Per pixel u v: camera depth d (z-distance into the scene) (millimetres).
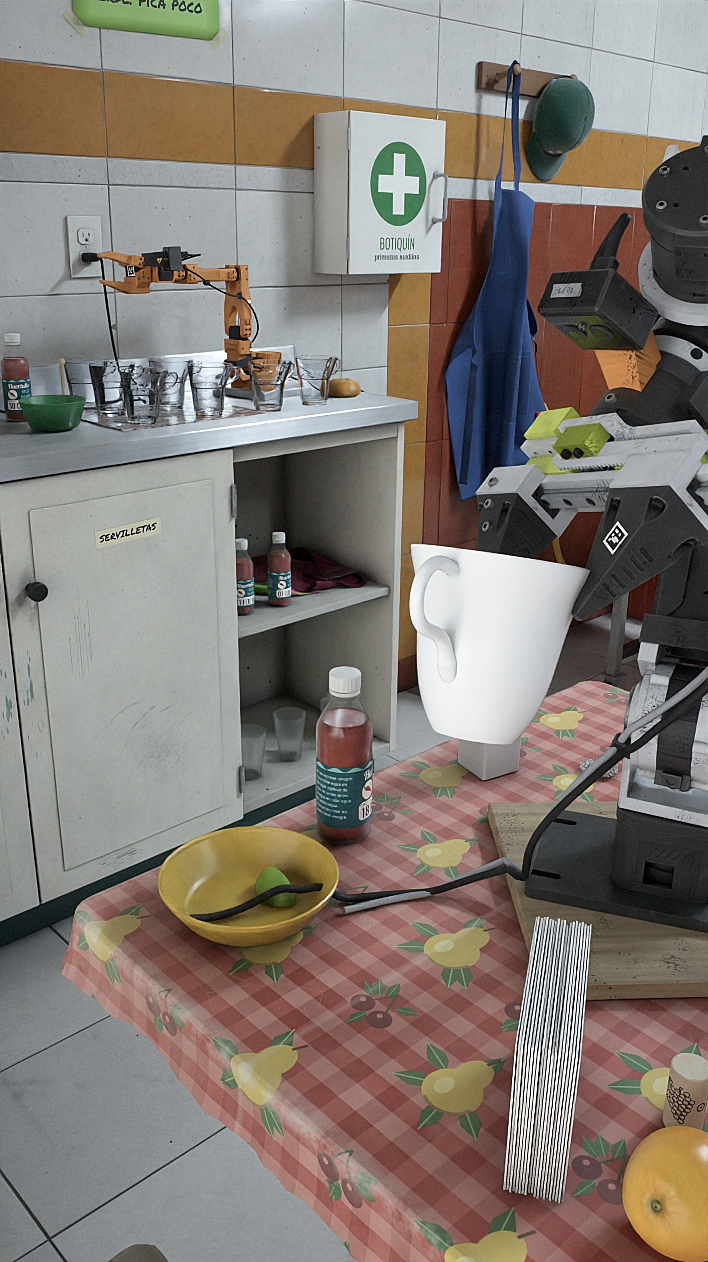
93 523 1775
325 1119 638
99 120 2017
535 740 1121
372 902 837
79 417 1842
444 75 2572
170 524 1881
